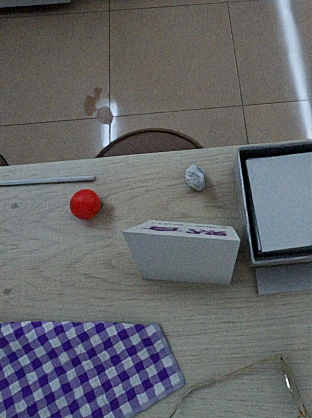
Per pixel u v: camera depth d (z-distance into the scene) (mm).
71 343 356
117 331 360
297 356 363
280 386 354
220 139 1486
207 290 384
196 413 346
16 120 1505
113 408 345
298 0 1742
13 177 425
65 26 1674
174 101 1544
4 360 355
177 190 422
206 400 349
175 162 433
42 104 1532
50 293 381
